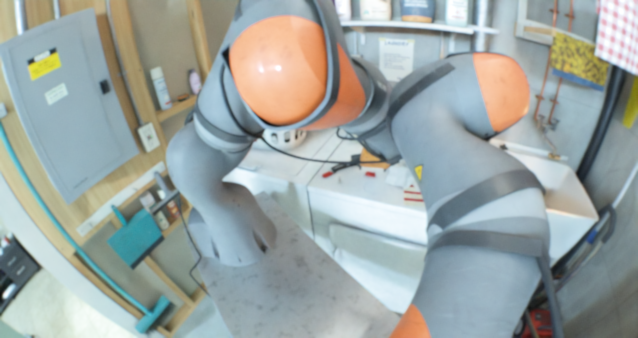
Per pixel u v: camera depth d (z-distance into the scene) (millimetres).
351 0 1137
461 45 1035
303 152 1133
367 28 1203
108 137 656
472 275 150
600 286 593
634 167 487
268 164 1068
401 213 809
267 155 1135
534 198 162
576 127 903
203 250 708
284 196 1025
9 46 228
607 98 674
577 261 807
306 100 221
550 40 731
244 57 208
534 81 931
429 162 245
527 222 150
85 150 579
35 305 992
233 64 225
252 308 575
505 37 894
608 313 451
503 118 253
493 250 151
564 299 864
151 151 948
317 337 504
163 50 937
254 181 1059
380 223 879
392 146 502
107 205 761
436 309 152
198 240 688
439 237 201
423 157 256
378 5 948
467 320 129
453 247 178
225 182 671
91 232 701
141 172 915
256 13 201
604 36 173
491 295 132
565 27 675
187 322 1242
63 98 465
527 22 751
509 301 125
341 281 637
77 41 447
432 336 136
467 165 204
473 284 145
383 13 966
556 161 1014
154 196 1079
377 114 396
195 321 1255
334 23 225
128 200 868
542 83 911
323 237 1087
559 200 1002
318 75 209
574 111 870
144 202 974
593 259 728
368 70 325
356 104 285
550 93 910
